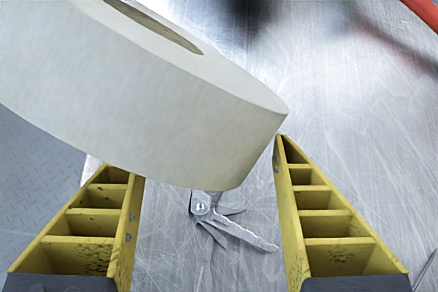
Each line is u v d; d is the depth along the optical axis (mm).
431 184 373
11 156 1216
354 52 444
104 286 109
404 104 416
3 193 1158
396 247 341
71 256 125
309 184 158
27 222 1123
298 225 129
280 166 156
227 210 340
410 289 110
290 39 446
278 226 344
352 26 464
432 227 352
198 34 439
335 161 377
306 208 149
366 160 380
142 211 341
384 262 122
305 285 113
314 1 479
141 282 313
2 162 1204
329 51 442
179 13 452
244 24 451
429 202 364
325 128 394
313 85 418
